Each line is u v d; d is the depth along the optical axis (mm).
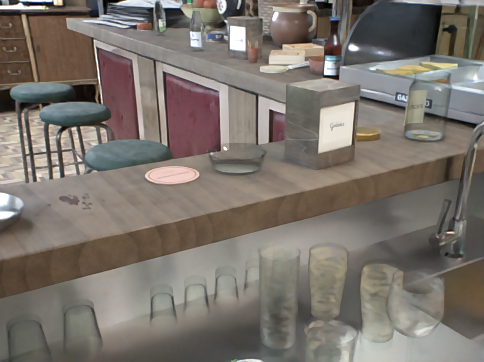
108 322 963
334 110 1048
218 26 3230
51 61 5909
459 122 1373
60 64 5960
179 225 864
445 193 1322
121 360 884
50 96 3186
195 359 885
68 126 2795
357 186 1038
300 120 1063
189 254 1001
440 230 1138
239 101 2282
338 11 2199
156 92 2937
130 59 3170
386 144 1215
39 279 778
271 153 1159
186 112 2706
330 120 1050
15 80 5839
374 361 883
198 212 882
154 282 983
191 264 1011
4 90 6263
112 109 3545
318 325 831
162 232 853
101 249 810
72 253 789
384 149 1183
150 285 981
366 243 1240
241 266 1074
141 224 840
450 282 1168
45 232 814
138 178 1019
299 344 920
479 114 1309
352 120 1087
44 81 5943
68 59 5983
